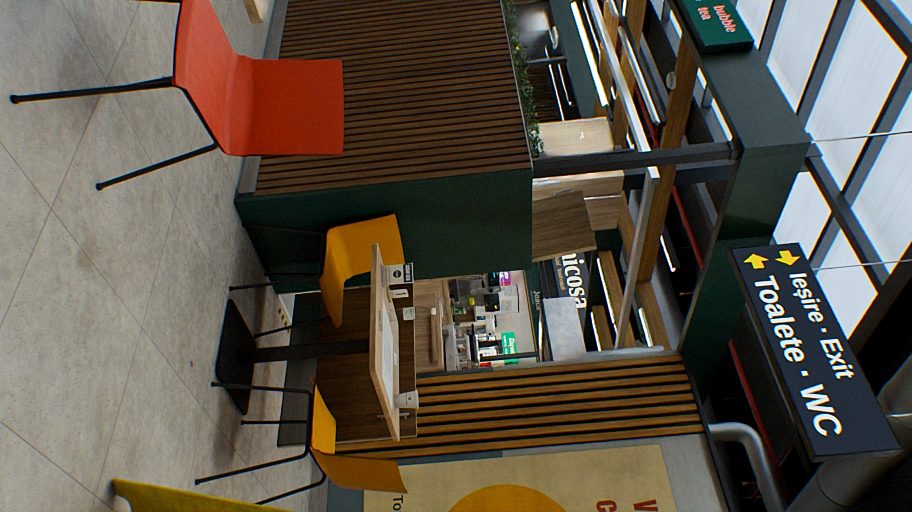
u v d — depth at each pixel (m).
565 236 4.046
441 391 4.811
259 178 3.614
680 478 4.282
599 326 8.458
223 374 3.112
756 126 3.478
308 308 4.081
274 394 3.893
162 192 2.705
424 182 3.474
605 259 7.772
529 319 12.615
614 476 4.321
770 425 7.954
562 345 4.991
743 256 3.781
